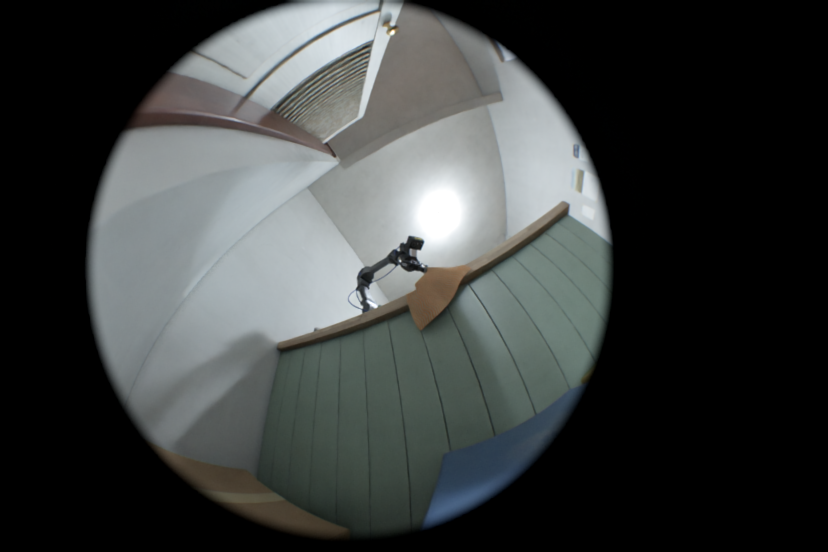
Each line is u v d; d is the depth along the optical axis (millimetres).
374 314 496
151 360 187
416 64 912
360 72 314
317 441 289
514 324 232
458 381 245
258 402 440
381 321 496
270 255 919
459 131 1427
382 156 1784
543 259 241
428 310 369
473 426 158
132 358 86
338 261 1877
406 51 798
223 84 101
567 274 164
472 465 57
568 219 197
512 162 1319
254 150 161
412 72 1004
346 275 1905
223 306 523
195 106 57
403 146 1681
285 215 1261
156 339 227
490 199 1976
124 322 54
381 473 169
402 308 457
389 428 250
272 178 275
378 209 2249
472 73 783
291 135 293
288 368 568
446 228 2386
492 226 2280
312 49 127
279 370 586
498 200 1959
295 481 194
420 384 293
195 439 165
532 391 120
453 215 2053
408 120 1453
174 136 53
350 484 165
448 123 1389
